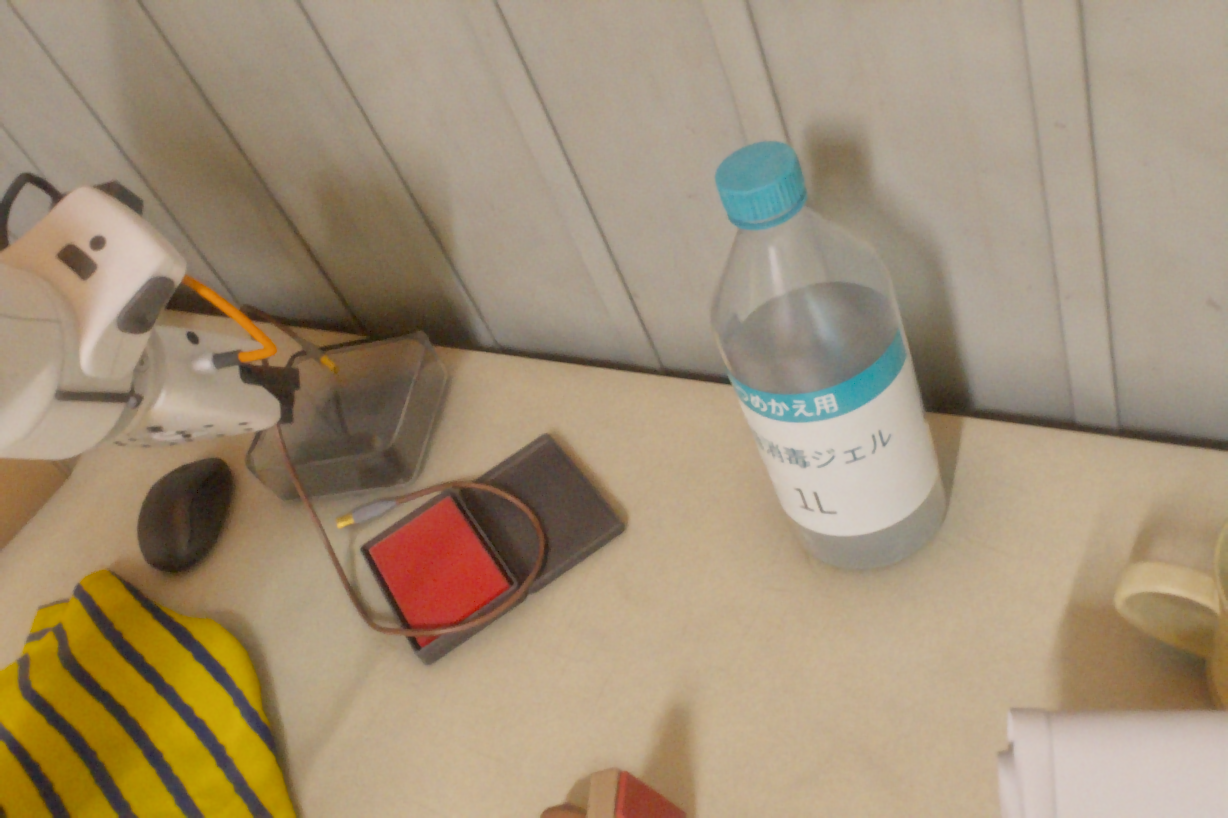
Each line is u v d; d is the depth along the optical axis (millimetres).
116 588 826
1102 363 629
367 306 971
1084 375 641
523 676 671
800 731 587
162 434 653
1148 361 618
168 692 746
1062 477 634
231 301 1077
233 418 640
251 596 798
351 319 994
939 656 588
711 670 629
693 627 652
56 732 760
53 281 545
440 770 647
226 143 878
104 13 833
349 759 675
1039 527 618
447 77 711
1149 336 605
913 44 542
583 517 735
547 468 776
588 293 810
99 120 949
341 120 788
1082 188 552
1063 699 551
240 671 733
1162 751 414
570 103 677
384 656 719
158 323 1101
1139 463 623
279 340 1007
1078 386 650
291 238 938
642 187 702
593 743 624
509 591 697
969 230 608
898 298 670
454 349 909
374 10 697
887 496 593
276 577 802
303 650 746
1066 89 518
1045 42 506
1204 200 531
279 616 775
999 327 650
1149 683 542
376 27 708
